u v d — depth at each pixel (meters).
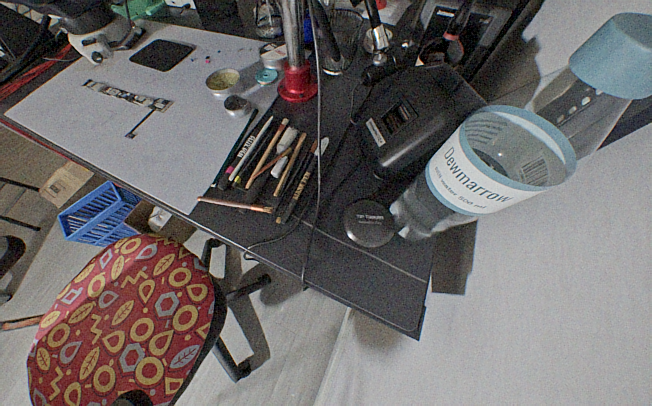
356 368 0.501
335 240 0.249
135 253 0.510
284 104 0.363
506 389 0.154
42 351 0.416
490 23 0.275
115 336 0.422
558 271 0.153
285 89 0.370
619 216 0.128
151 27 0.530
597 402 0.102
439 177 0.146
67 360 0.406
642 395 0.088
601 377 0.105
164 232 0.895
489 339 0.188
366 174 0.289
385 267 0.232
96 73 0.446
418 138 0.217
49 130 0.368
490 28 0.280
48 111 0.395
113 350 0.410
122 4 0.529
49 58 0.467
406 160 0.235
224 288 0.927
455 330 0.236
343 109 0.349
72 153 0.341
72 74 0.452
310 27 0.407
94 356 0.407
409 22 0.470
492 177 0.111
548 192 0.188
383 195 0.272
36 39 0.490
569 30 0.234
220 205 0.279
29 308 0.922
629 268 0.113
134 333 0.424
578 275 0.139
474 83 0.485
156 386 0.392
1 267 0.372
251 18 0.521
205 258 0.891
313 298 0.889
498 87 0.361
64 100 0.408
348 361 0.588
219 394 0.753
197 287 0.479
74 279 0.498
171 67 0.430
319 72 0.193
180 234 0.993
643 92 0.066
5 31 0.457
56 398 0.380
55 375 0.395
